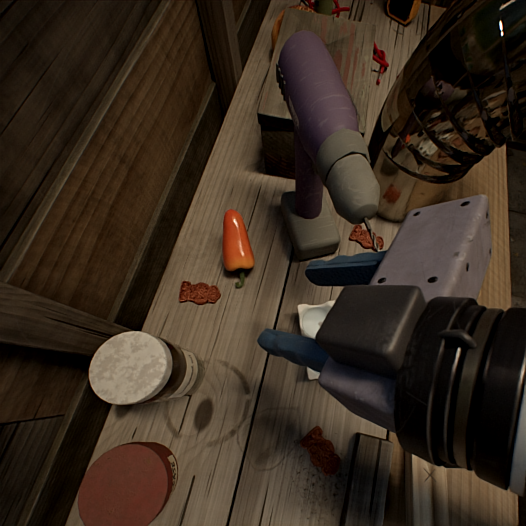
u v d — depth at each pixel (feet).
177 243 1.266
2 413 0.791
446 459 0.279
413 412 0.263
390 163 1.117
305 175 1.004
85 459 1.182
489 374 0.226
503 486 0.242
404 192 1.197
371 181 0.644
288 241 1.317
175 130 1.346
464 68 0.780
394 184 1.182
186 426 1.048
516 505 1.062
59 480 1.051
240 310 1.199
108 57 0.905
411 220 0.486
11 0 0.620
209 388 1.095
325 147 0.682
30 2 0.657
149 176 1.223
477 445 0.232
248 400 1.094
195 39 1.339
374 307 0.302
